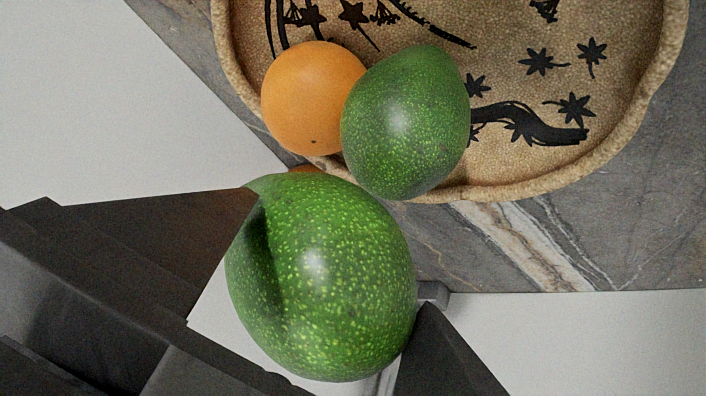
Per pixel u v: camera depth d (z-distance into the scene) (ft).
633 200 0.934
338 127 0.755
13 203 0.786
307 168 1.183
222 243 0.267
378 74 0.623
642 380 1.029
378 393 1.421
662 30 0.491
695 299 1.064
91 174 0.912
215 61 1.080
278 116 0.752
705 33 0.597
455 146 0.606
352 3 0.761
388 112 0.586
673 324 1.064
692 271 1.037
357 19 0.785
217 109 1.185
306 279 0.363
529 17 0.661
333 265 0.366
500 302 1.473
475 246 1.323
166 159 1.053
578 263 1.198
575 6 0.612
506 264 1.340
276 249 0.380
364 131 0.602
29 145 0.821
